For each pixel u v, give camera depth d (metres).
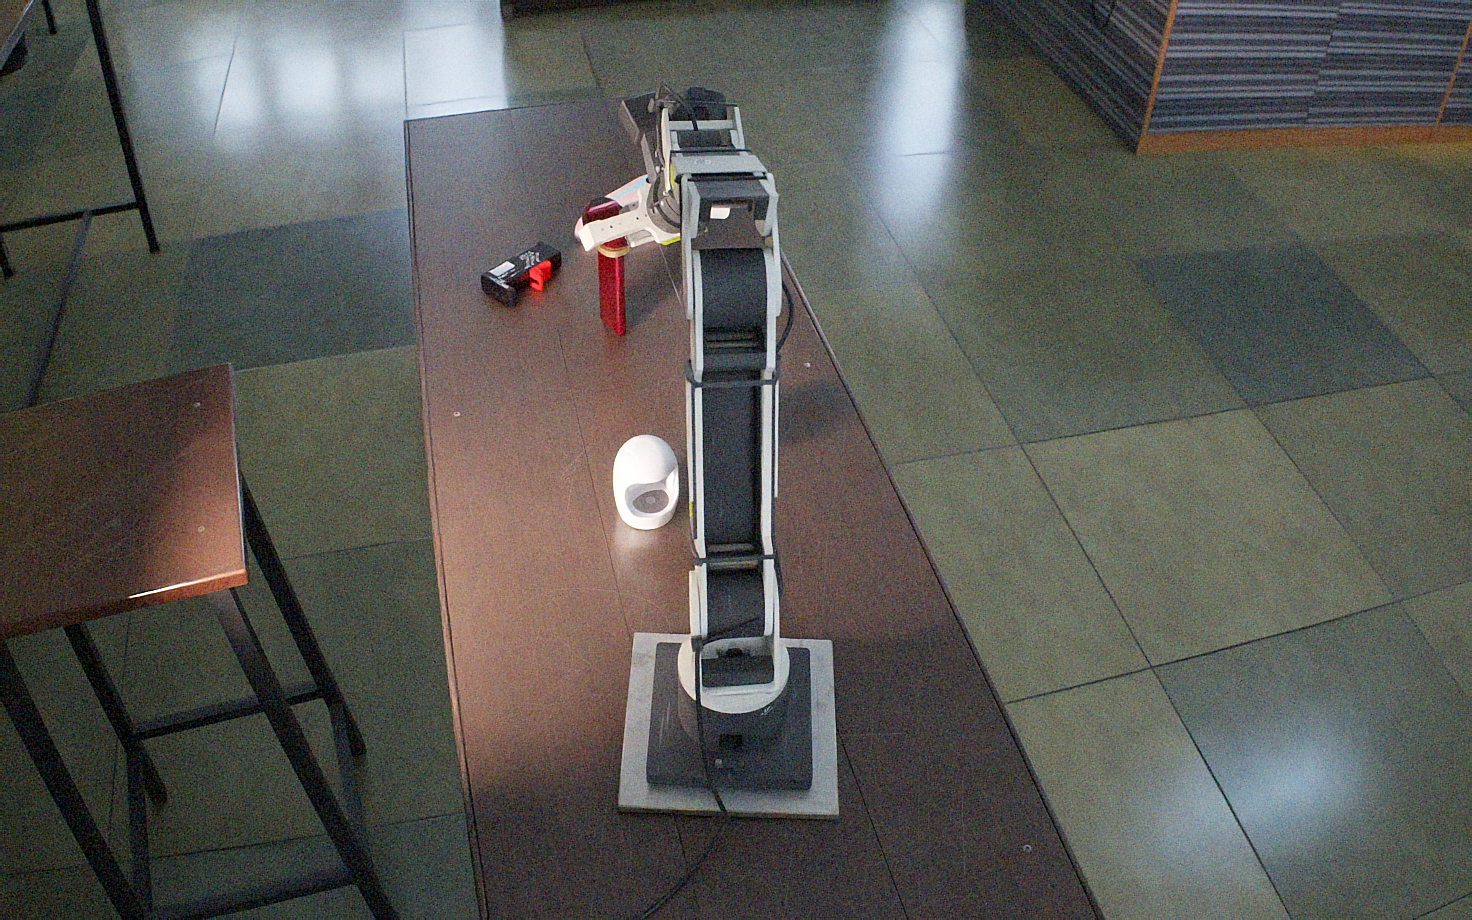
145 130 3.379
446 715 1.935
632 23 3.993
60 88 3.611
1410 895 1.730
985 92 3.723
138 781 1.615
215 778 1.808
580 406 1.373
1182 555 2.277
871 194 3.207
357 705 1.936
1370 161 3.600
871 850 0.978
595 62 3.750
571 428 1.345
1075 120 3.620
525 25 3.959
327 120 3.423
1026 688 2.032
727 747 1.018
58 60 3.781
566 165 1.774
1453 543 2.329
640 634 1.122
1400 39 3.419
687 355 1.450
